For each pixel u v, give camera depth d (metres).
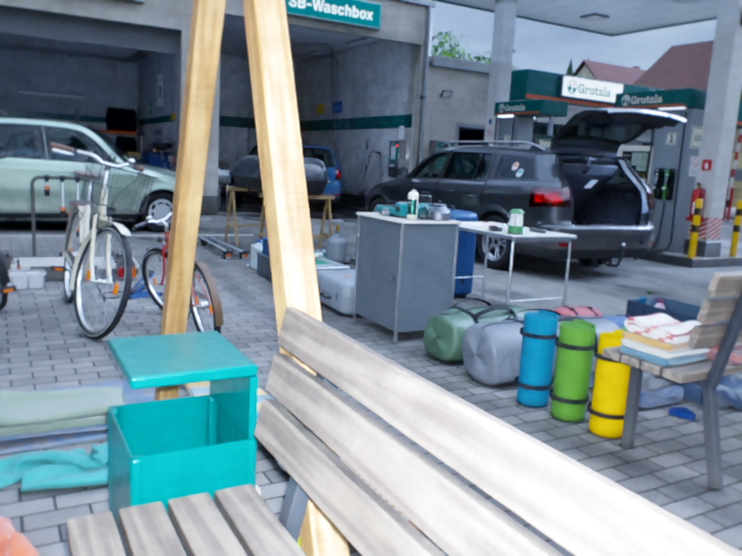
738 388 3.753
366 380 1.111
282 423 1.345
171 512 1.359
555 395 3.191
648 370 2.597
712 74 9.013
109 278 4.152
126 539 1.260
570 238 4.997
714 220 9.185
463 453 0.879
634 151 10.176
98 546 1.207
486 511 0.826
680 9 12.680
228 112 19.631
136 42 11.905
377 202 10.158
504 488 0.806
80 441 2.665
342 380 1.177
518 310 4.230
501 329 3.599
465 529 0.849
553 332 3.275
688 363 2.638
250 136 20.076
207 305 4.049
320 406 1.226
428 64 14.682
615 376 2.938
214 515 1.333
